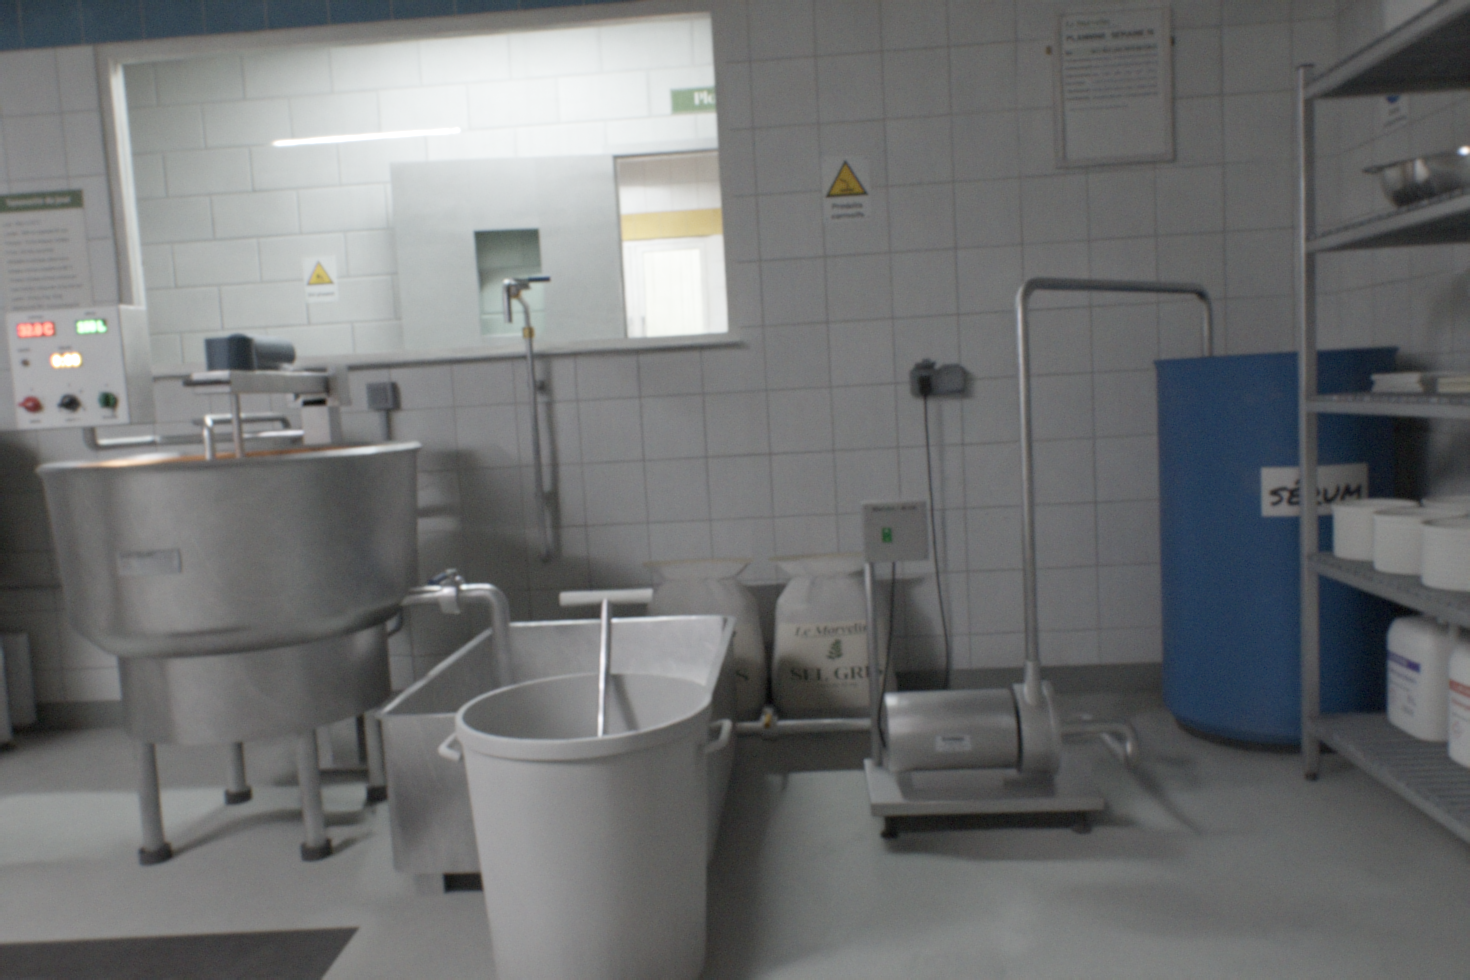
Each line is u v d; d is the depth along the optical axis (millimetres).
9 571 3789
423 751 2285
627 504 3629
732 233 3546
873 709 2722
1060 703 3482
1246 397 2846
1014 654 3592
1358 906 2089
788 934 2100
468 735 1830
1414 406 2157
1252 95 3386
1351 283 3328
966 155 3457
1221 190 3418
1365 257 3238
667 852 1842
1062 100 3415
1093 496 3529
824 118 3475
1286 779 2744
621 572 3651
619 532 3639
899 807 2486
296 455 2395
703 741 1920
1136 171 3429
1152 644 3560
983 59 3428
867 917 2150
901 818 2630
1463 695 2309
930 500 3564
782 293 3533
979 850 2428
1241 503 2879
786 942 2070
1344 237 2404
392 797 2303
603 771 1767
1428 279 2915
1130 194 3436
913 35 3434
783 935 2097
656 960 1849
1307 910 2084
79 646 3797
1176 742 3060
